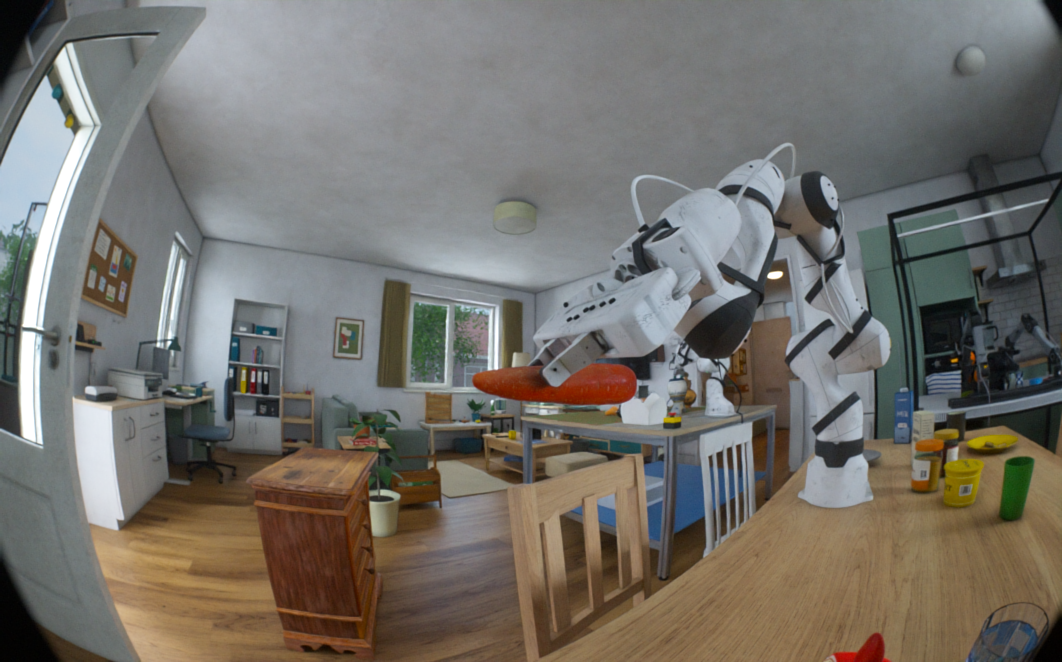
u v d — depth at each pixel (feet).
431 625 3.601
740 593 1.100
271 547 2.652
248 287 12.386
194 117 4.829
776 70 4.888
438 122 7.109
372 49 4.776
